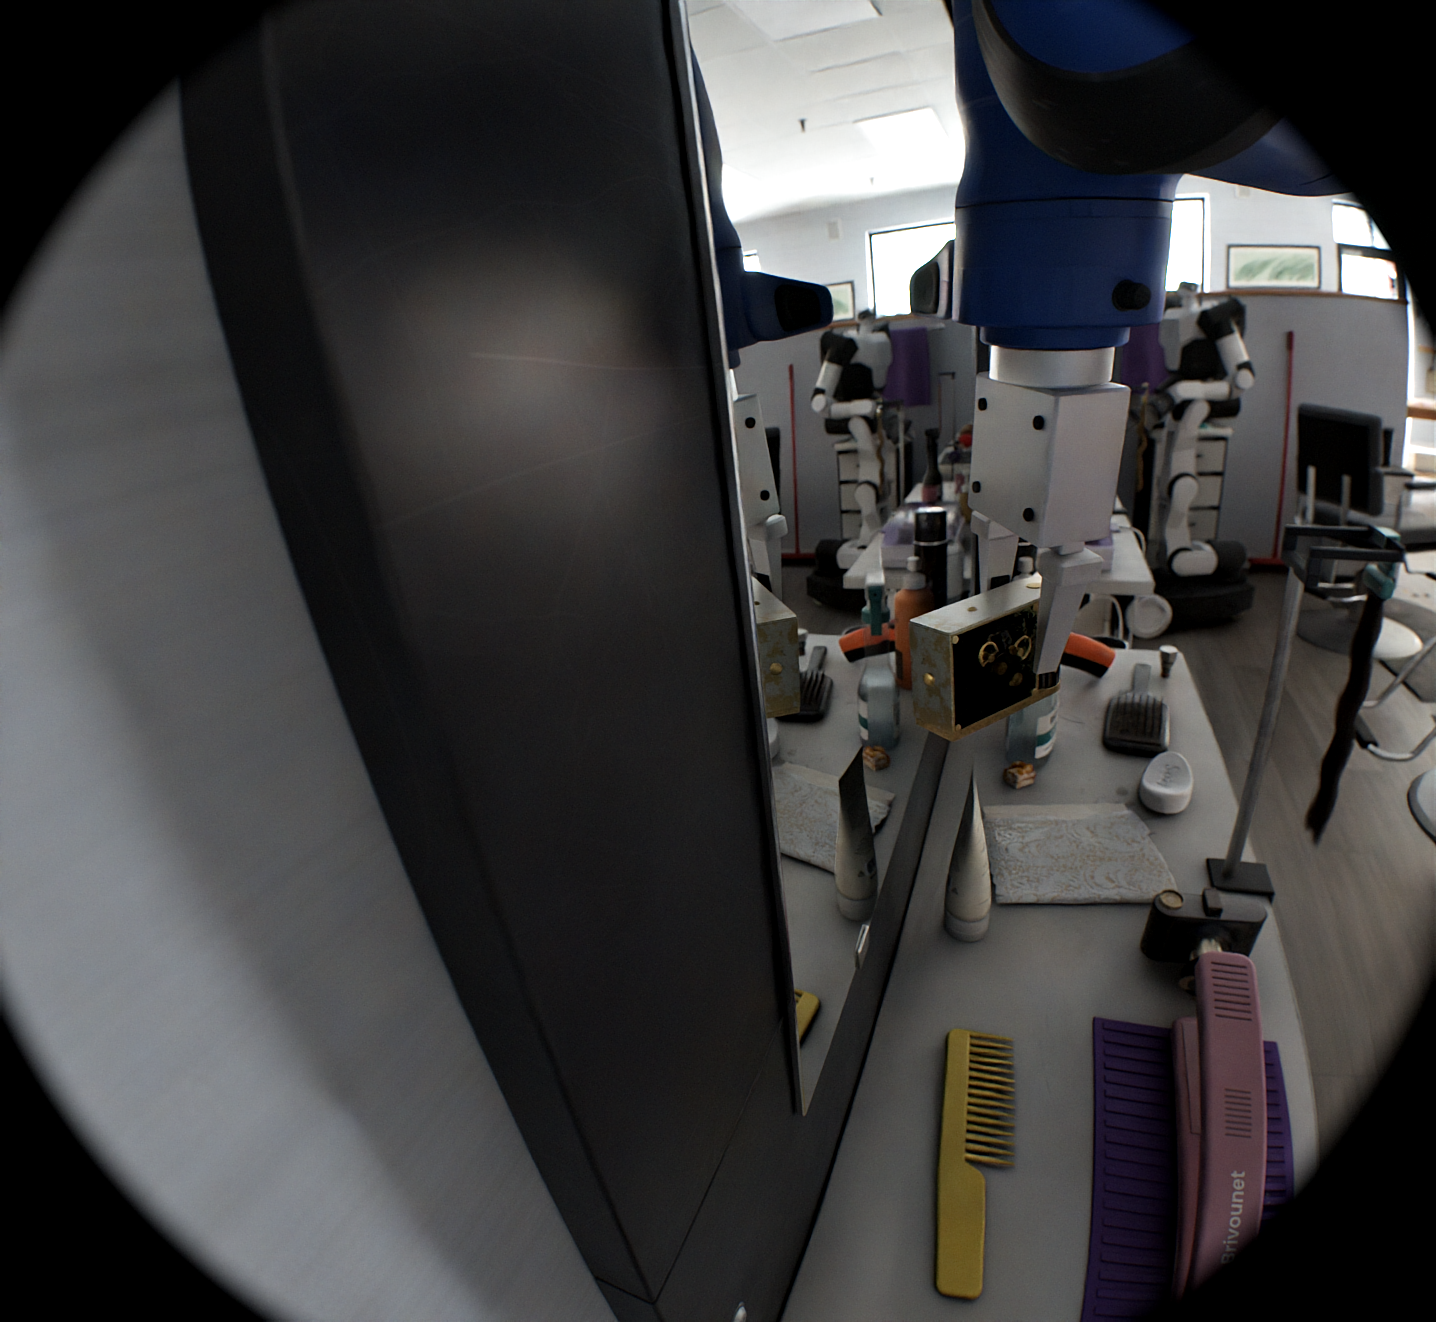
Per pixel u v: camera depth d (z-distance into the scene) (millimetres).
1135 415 2608
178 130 89
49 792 85
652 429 176
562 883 152
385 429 103
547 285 135
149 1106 95
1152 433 3239
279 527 116
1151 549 3453
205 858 107
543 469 138
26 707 82
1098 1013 513
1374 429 2207
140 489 94
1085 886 626
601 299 152
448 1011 159
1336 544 3213
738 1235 279
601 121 145
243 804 113
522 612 135
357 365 98
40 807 83
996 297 258
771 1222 324
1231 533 3632
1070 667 1009
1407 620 2786
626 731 173
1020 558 930
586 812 159
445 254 110
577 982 160
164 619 99
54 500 83
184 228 94
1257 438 3388
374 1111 139
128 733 95
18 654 80
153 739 98
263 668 115
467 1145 165
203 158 87
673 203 177
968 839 550
